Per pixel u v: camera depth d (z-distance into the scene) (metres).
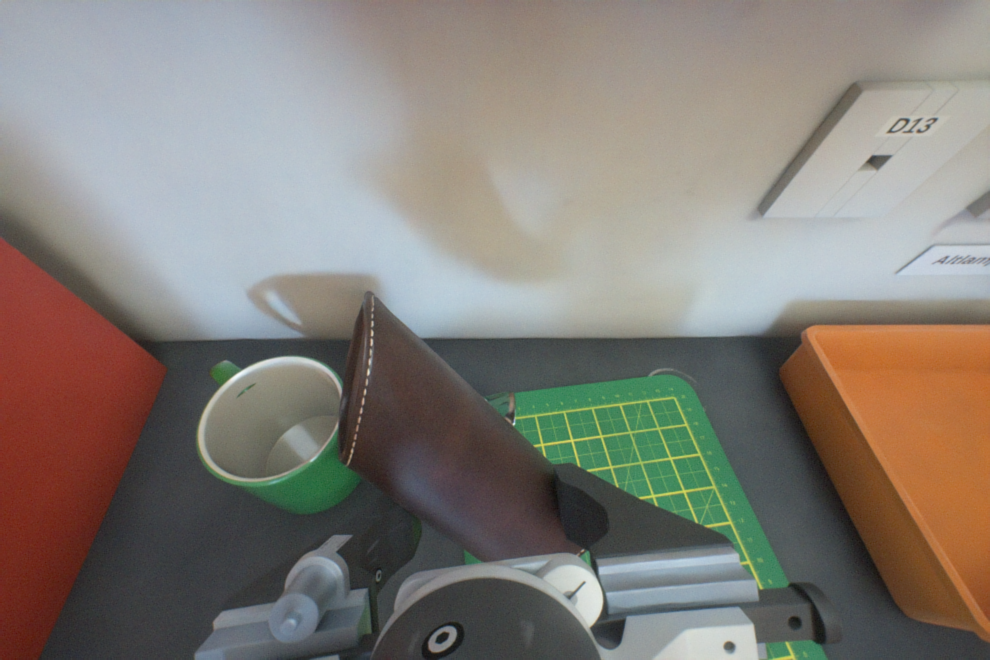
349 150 0.242
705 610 0.117
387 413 0.151
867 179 0.270
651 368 0.405
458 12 0.191
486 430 0.180
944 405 0.403
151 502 0.314
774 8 0.199
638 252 0.324
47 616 0.271
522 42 0.202
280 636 0.112
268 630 0.120
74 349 0.286
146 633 0.276
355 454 0.154
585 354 0.408
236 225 0.283
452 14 0.192
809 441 0.377
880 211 0.293
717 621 0.113
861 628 0.305
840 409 0.335
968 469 0.371
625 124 0.238
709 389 0.398
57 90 0.214
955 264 0.356
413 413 0.156
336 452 0.261
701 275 0.351
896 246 0.337
